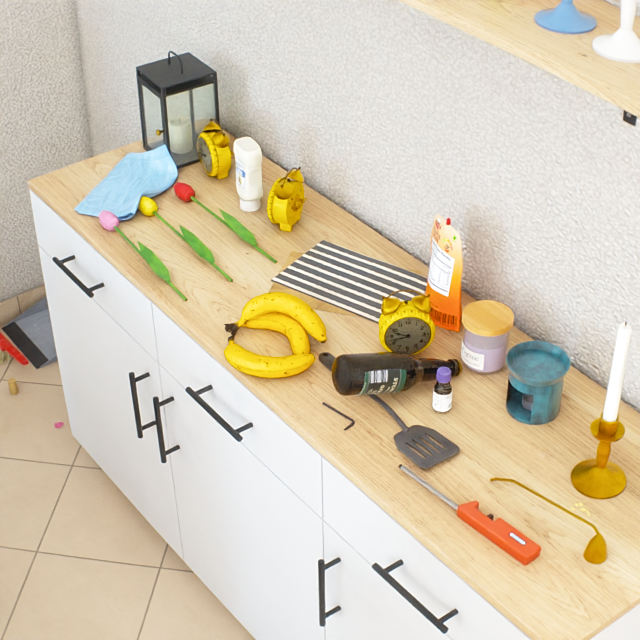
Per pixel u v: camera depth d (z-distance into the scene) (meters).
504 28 1.658
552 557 1.763
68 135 3.468
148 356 2.433
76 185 2.628
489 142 2.094
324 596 2.085
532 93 1.957
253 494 2.263
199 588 2.811
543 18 1.669
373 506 1.895
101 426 2.857
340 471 1.941
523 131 2.011
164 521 2.745
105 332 2.588
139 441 2.673
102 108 3.371
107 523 2.979
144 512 2.840
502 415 2.017
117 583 2.822
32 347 3.533
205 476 2.427
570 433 1.978
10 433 3.243
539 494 1.812
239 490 2.311
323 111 2.477
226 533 2.454
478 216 2.197
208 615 2.746
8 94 3.278
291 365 2.083
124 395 2.639
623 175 1.860
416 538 1.822
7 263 3.550
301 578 2.232
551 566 1.749
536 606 1.689
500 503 1.855
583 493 1.863
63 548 2.910
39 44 3.261
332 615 2.183
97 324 2.611
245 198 2.500
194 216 2.517
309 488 2.057
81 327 2.707
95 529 2.962
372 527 1.924
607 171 1.885
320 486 2.020
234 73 2.708
